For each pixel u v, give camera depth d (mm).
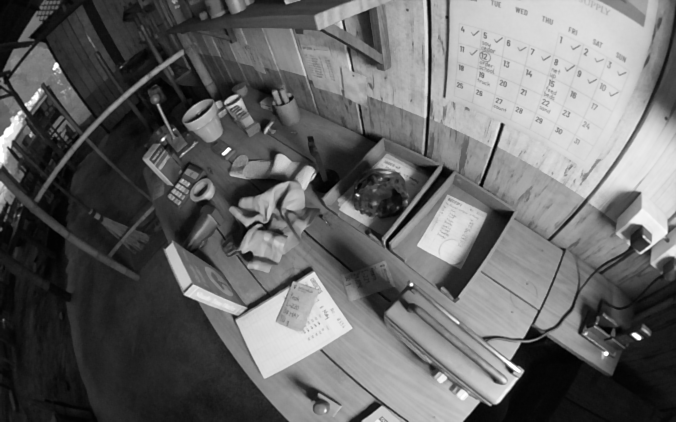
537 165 381
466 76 374
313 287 493
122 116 3506
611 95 189
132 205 1966
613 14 116
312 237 582
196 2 484
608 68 171
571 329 322
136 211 1900
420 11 343
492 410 609
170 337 1176
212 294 390
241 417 875
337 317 449
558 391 448
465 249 483
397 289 472
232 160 793
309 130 801
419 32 378
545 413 414
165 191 783
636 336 181
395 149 647
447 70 398
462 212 533
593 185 296
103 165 2707
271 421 859
